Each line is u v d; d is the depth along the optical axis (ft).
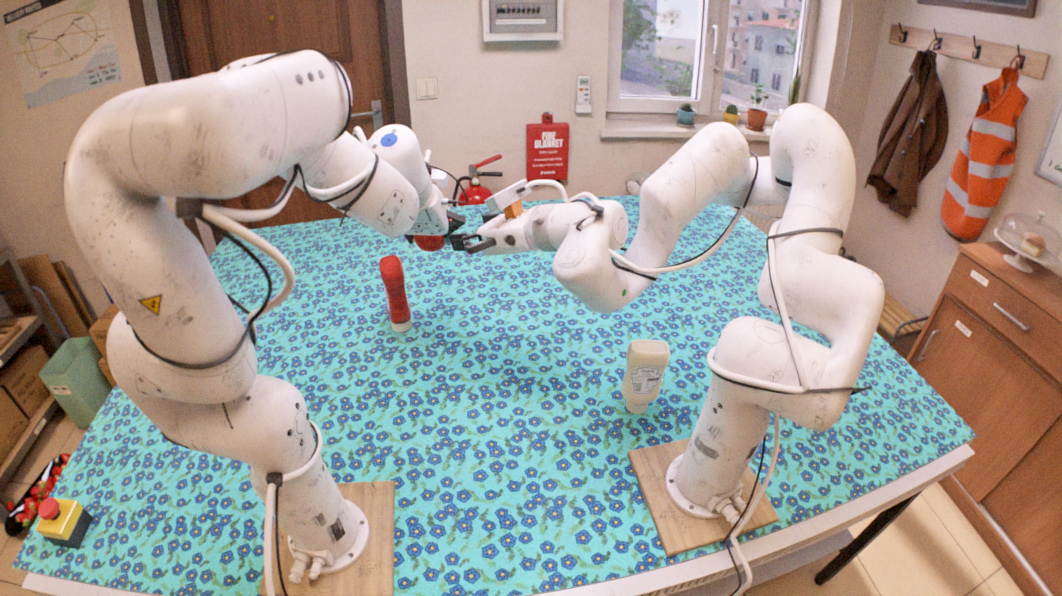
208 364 1.024
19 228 4.953
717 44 5.605
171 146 0.721
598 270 1.939
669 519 1.939
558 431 2.506
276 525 1.259
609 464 2.296
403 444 2.431
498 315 3.453
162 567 1.625
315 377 2.877
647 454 2.284
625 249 2.299
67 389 4.567
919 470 1.968
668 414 2.570
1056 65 2.789
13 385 4.305
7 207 4.721
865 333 1.300
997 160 3.671
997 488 3.236
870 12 5.172
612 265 2.036
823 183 1.511
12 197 4.671
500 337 3.232
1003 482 3.170
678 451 2.284
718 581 3.059
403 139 1.982
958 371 3.904
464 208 5.189
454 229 2.726
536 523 2.014
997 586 2.774
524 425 2.551
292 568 1.610
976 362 3.647
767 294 1.597
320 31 5.155
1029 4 2.853
